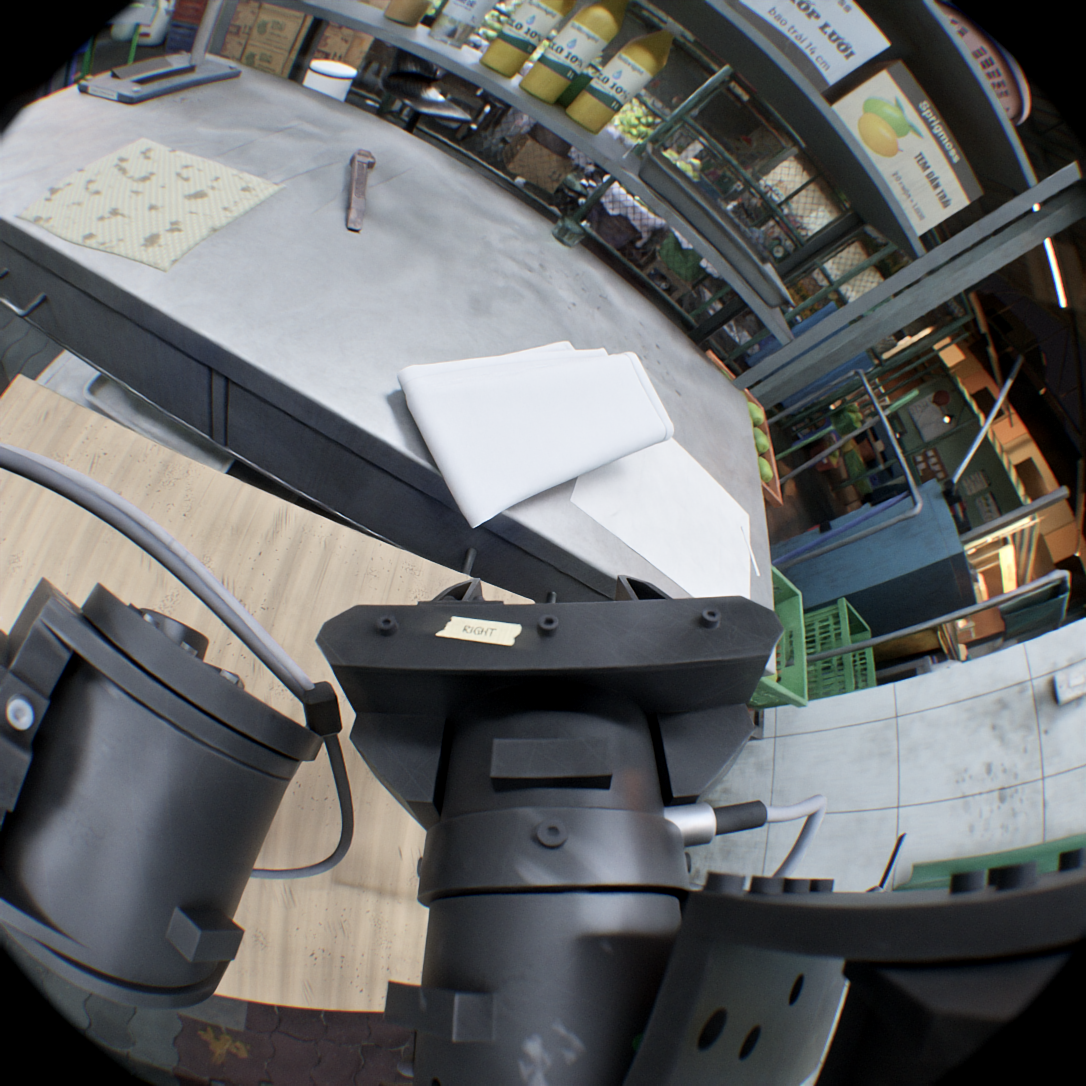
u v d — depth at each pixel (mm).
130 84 191
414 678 104
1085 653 463
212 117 287
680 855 76
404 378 304
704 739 104
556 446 342
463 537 407
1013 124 218
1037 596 792
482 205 528
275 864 176
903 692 893
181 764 59
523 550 404
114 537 183
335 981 157
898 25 206
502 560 427
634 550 425
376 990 166
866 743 915
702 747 102
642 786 87
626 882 62
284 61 1364
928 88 304
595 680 104
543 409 346
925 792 700
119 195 200
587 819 72
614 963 51
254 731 73
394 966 181
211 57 311
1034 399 3546
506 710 99
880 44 233
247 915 151
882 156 405
